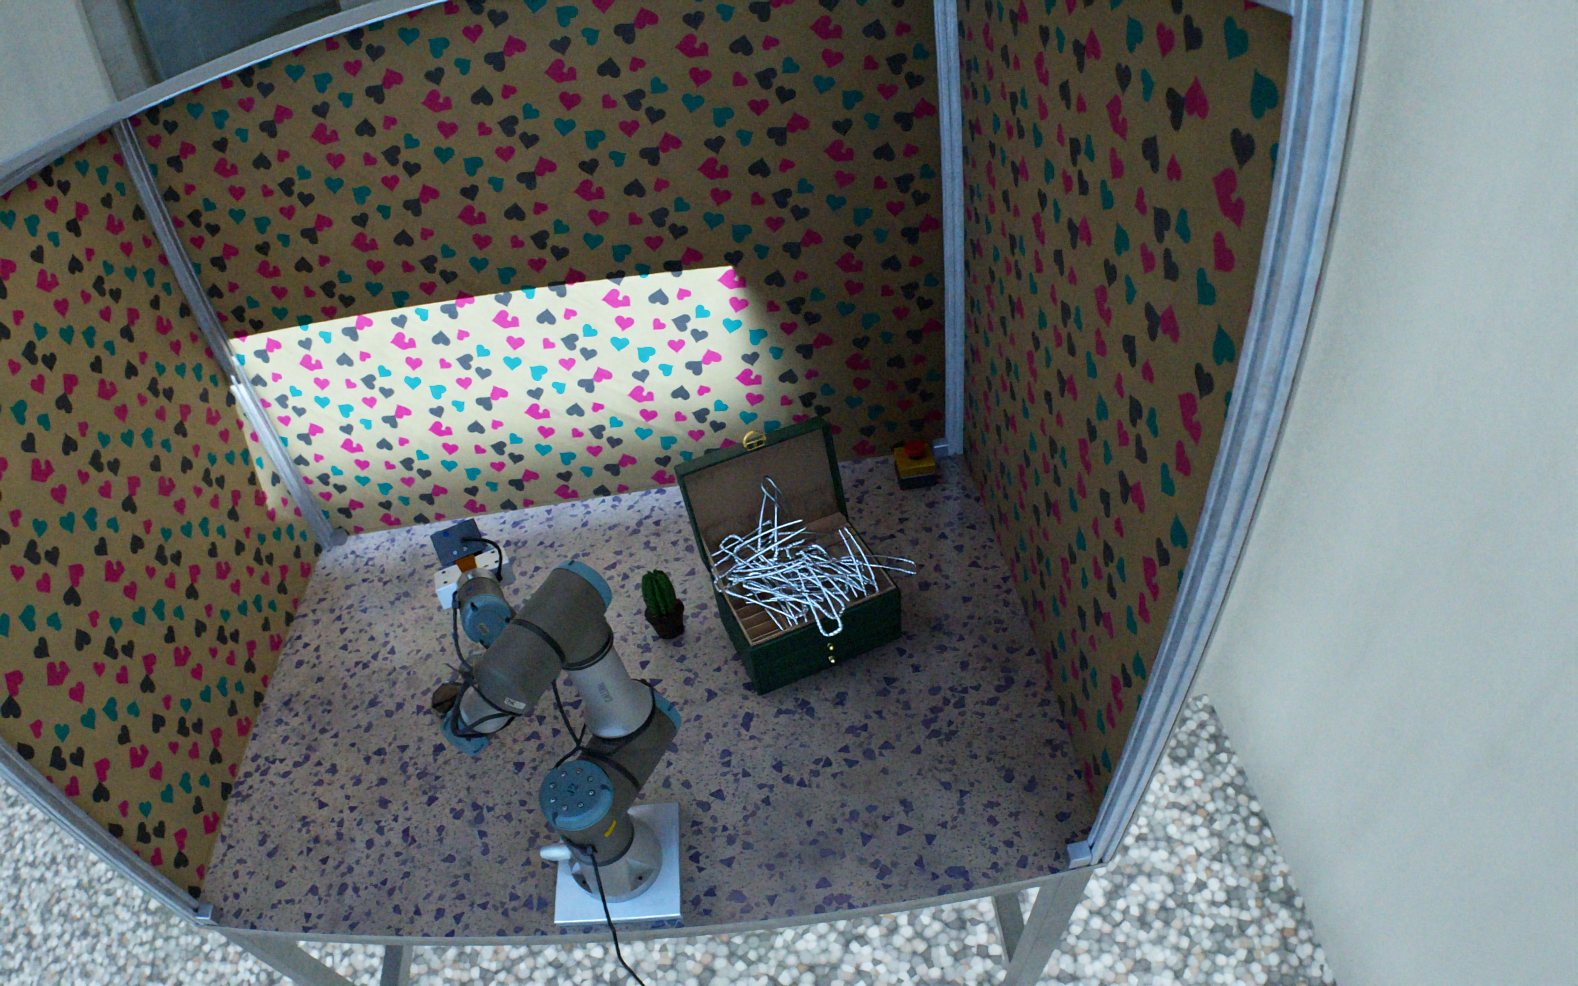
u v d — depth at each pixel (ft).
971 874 3.346
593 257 4.473
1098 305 2.741
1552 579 2.793
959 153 4.103
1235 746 6.258
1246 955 4.982
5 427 2.792
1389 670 4.154
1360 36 1.133
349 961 5.841
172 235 3.984
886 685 4.172
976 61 3.510
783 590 4.233
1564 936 2.547
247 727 4.362
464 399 5.012
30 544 2.895
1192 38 1.715
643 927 3.356
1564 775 2.691
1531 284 2.681
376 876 3.638
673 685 4.352
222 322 4.468
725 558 4.405
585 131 3.998
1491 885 3.154
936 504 5.119
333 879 3.633
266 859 3.733
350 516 5.560
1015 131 3.218
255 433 4.910
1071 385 3.164
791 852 3.554
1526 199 2.583
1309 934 4.960
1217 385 2.006
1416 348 3.596
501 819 3.840
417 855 3.717
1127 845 5.864
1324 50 1.156
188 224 4.025
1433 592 3.706
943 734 3.905
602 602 2.988
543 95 3.849
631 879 3.370
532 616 2.816
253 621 4.626
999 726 3.888
